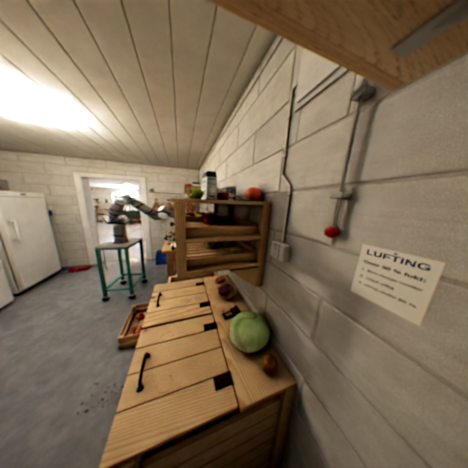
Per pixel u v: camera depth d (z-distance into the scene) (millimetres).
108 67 712
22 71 752
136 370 529
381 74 191
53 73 758
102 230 5680
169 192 2790
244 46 599
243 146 874
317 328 425
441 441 223
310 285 444
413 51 159
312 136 423
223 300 925
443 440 221
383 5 126
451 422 214
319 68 377
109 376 983
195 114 1070
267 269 666
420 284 237
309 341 453
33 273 1864
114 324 1395
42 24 544
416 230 240
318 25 141
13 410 813
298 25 142
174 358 573
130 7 489
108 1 475
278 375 526
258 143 708
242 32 550
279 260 534
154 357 575
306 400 472
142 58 662
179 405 441
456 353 208
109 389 915
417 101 235
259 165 705
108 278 2211
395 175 262
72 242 2479
